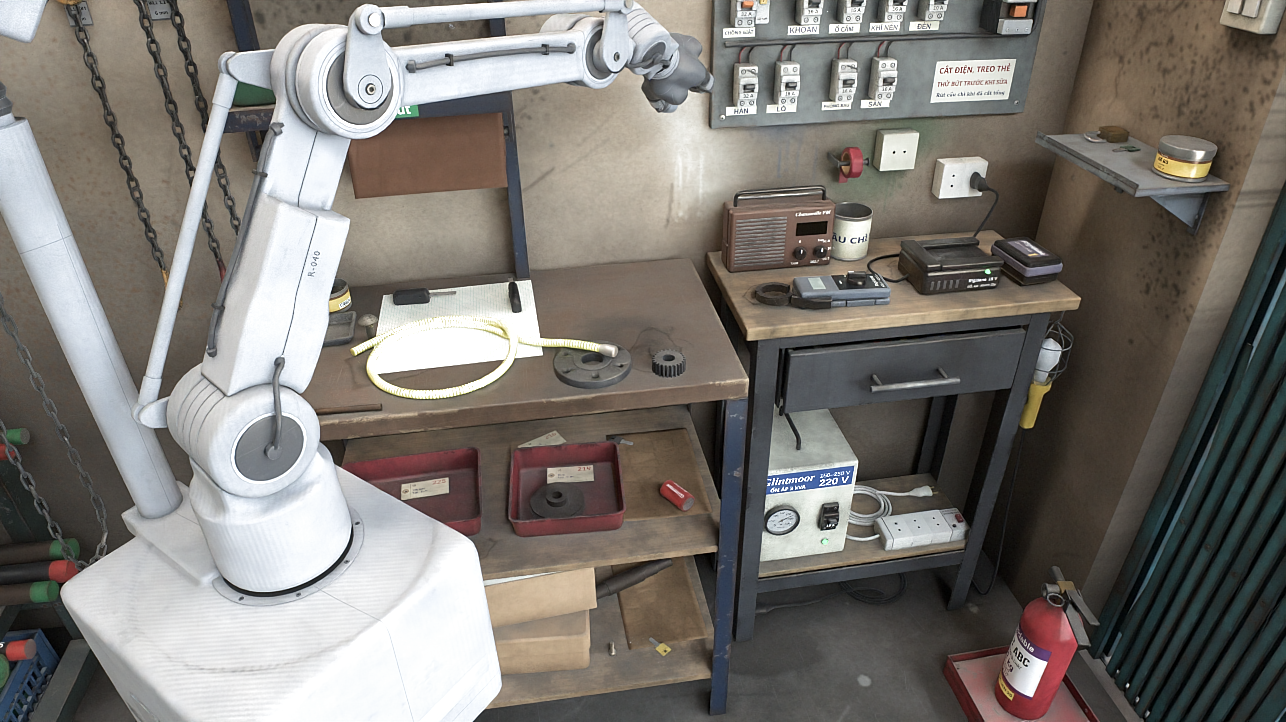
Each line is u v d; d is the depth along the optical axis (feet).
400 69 2.528
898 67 4.699
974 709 5.263
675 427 5.532
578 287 4.832
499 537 4.674
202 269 4.790
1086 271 5.063
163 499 3.100
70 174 4.373
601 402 3.905
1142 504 5.006
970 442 6.529
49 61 4.051
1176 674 4.901
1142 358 4.639
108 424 2.862
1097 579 5.359
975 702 5.261
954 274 4.600
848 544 5.846
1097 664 5.685
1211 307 4.211
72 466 5.387
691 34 4.492
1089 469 5.217
